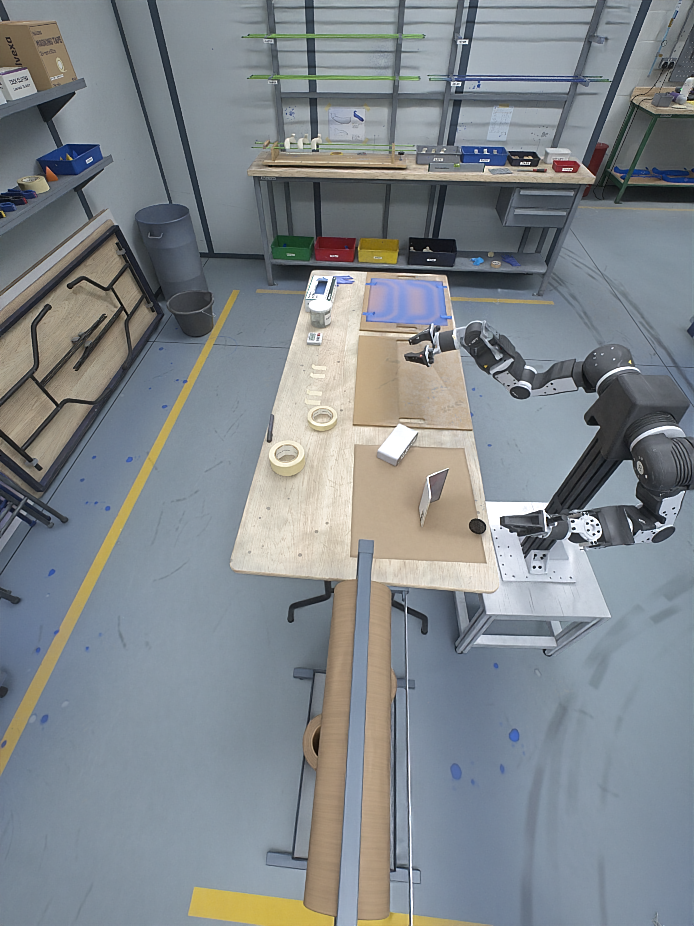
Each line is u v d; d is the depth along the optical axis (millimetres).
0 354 2011
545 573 1401
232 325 3296
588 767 1449
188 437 2496
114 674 1649
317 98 3093
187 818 1366
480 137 3186
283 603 1833
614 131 5039
